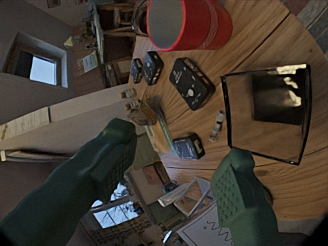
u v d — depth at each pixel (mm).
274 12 68
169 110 354
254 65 122
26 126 406
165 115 385
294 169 79
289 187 80
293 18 51
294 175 77
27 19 861
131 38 1754
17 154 459
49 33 1315
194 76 196
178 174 429
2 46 496
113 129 58
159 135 465
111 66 1363
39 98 936
